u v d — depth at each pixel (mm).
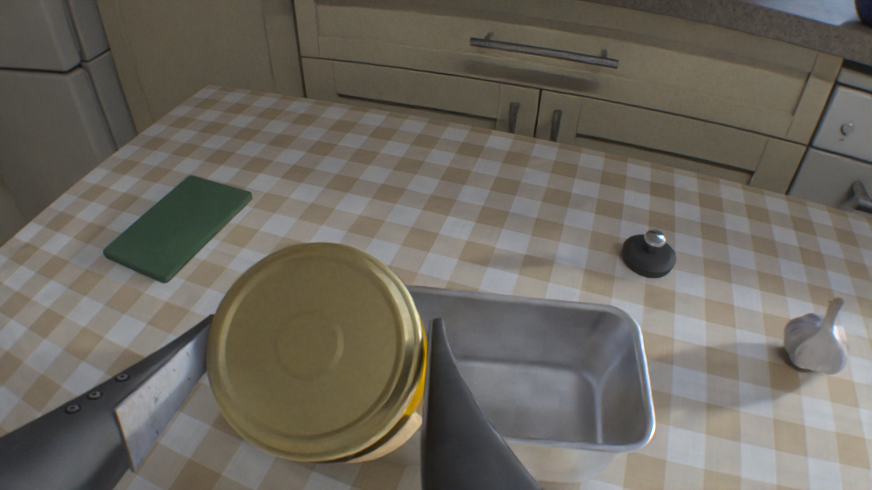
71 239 533
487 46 684
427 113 845
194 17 900
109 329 440
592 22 656
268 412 148
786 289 472
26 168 1269
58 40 917
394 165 630
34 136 1153
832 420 360
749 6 539
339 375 152
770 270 492
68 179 1217
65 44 936
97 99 1075
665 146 732
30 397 380
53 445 92
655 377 404
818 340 374
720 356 416
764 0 554
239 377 153
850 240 526
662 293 472
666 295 470
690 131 703
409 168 625
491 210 565
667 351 423
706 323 444
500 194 587
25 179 1310
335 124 707
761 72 619
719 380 398
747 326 439
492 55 743
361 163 634
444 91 800
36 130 1133
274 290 163
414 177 612
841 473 325
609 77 697
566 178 610
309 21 793
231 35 902
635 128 731
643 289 477
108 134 1131
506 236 534
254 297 163
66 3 919
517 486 86
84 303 463
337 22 788
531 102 763
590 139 777
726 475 336
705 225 546
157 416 128
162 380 132
